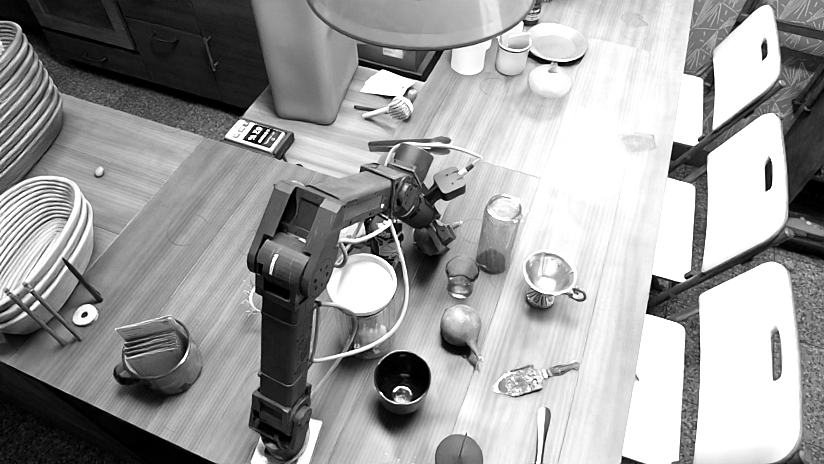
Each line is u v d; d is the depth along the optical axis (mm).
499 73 1460
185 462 1605
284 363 713
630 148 1294
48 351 983
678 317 1291
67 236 976
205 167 1254
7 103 1124
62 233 962
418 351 987
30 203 1051
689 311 1264
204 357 978
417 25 644
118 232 1143
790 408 899
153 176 1237
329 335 1005
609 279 1078
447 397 937
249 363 972
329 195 661
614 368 968
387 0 635
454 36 654
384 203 806
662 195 1208
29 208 1051
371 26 656
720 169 1424
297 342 700
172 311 1033
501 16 670
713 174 1442
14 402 1777
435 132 1324
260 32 1268
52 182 1046
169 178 1234
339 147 1413
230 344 994
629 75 1459
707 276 1280
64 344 986
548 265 1027
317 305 712
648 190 1217
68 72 3038
